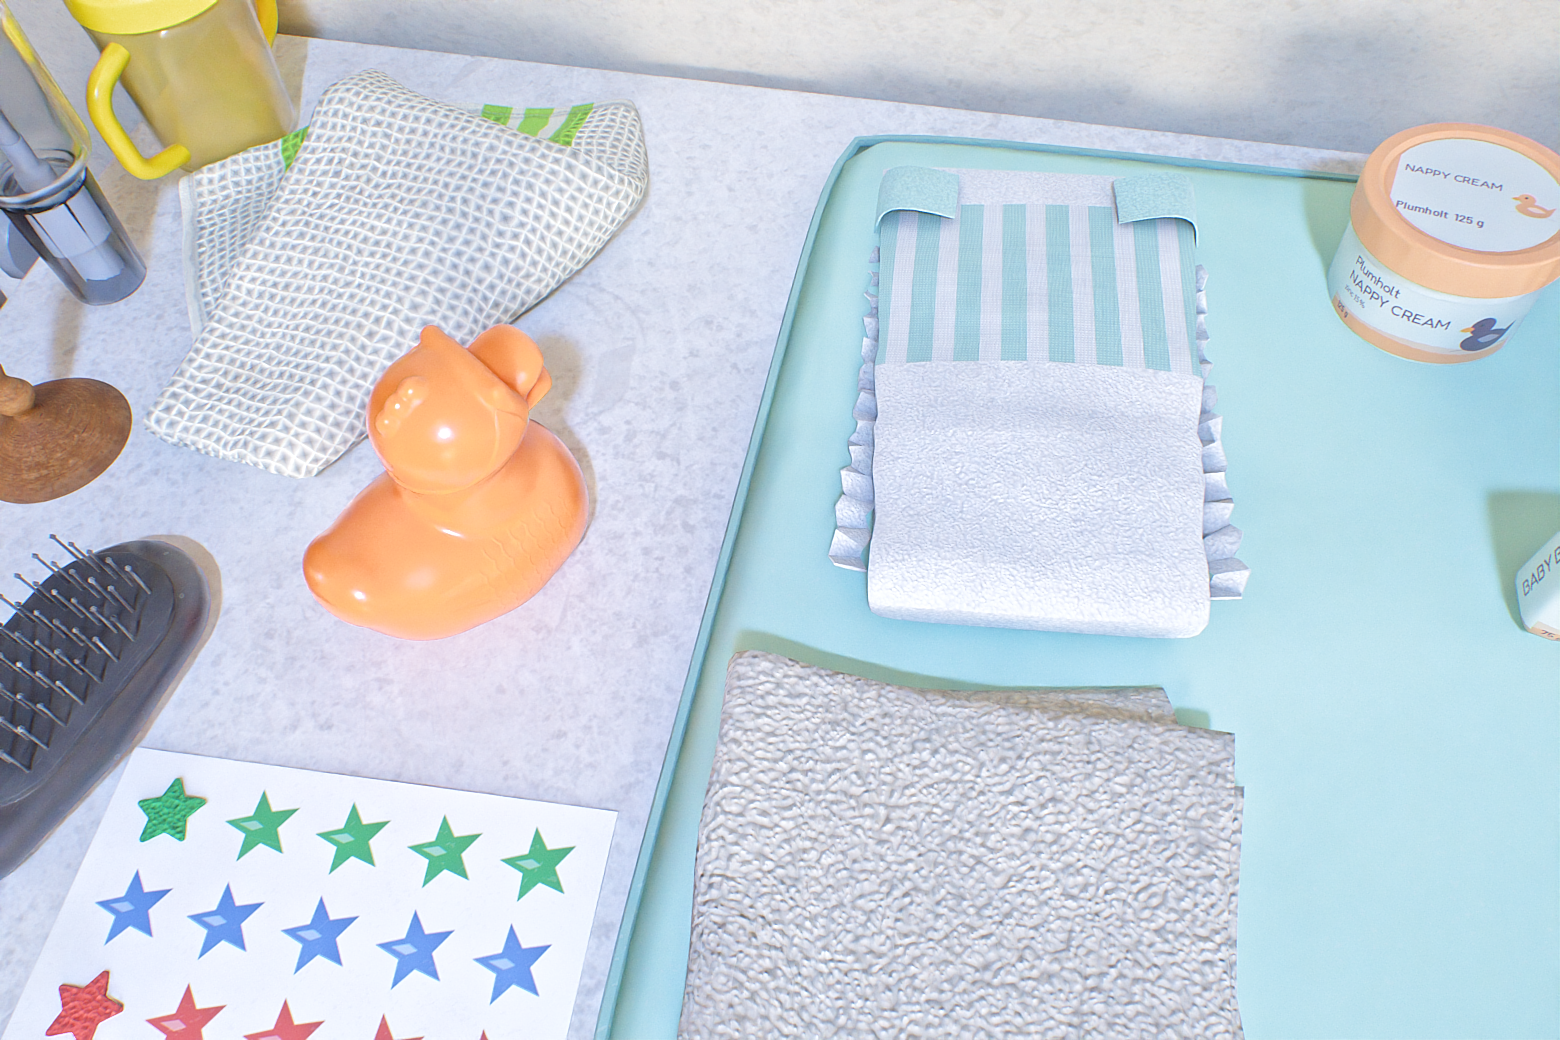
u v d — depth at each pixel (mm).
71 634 383
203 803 379
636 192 489
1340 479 405
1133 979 301
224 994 349
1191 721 360
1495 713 357
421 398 352
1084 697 358
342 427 438
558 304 490
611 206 480
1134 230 453
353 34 602
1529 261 386
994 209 466
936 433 397
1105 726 338
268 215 480
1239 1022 298
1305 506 399
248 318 463
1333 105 518
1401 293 412
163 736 395
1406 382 425
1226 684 365
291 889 365
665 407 460
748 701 342
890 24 532
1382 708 360
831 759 336
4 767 368
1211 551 379
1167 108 536
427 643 410
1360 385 426
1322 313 443
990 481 384
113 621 393
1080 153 507
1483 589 378
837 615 386
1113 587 361
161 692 393
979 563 367
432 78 571
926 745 337
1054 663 372
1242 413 421
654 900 345
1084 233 454
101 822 379
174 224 525
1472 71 491
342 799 380
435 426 351
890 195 467
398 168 476
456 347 363
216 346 459
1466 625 372
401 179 473
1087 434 392
